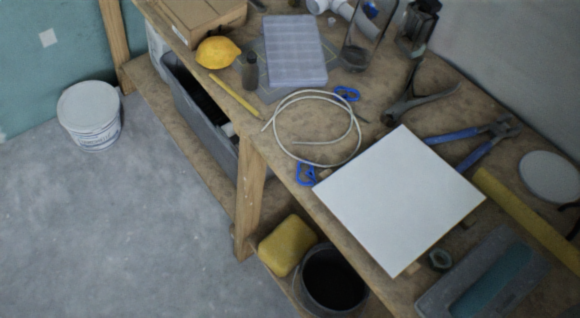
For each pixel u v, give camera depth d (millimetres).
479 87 1127
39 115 2001
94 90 1917
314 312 1351
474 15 1055
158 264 1679
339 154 1013
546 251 881
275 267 1415
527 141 1023
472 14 1058
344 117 1070
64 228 1766
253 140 1039
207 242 1723
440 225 889
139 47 2075
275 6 1294
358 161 974
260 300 1599
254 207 1390
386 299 837
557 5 897
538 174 968
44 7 1677
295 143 1028
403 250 862
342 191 935
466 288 826
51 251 1715
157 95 1878
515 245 809
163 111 1831
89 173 1902
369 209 911
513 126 1047
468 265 850
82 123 1821
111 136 1919
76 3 1742
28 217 1795
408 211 907
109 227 1764
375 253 860
